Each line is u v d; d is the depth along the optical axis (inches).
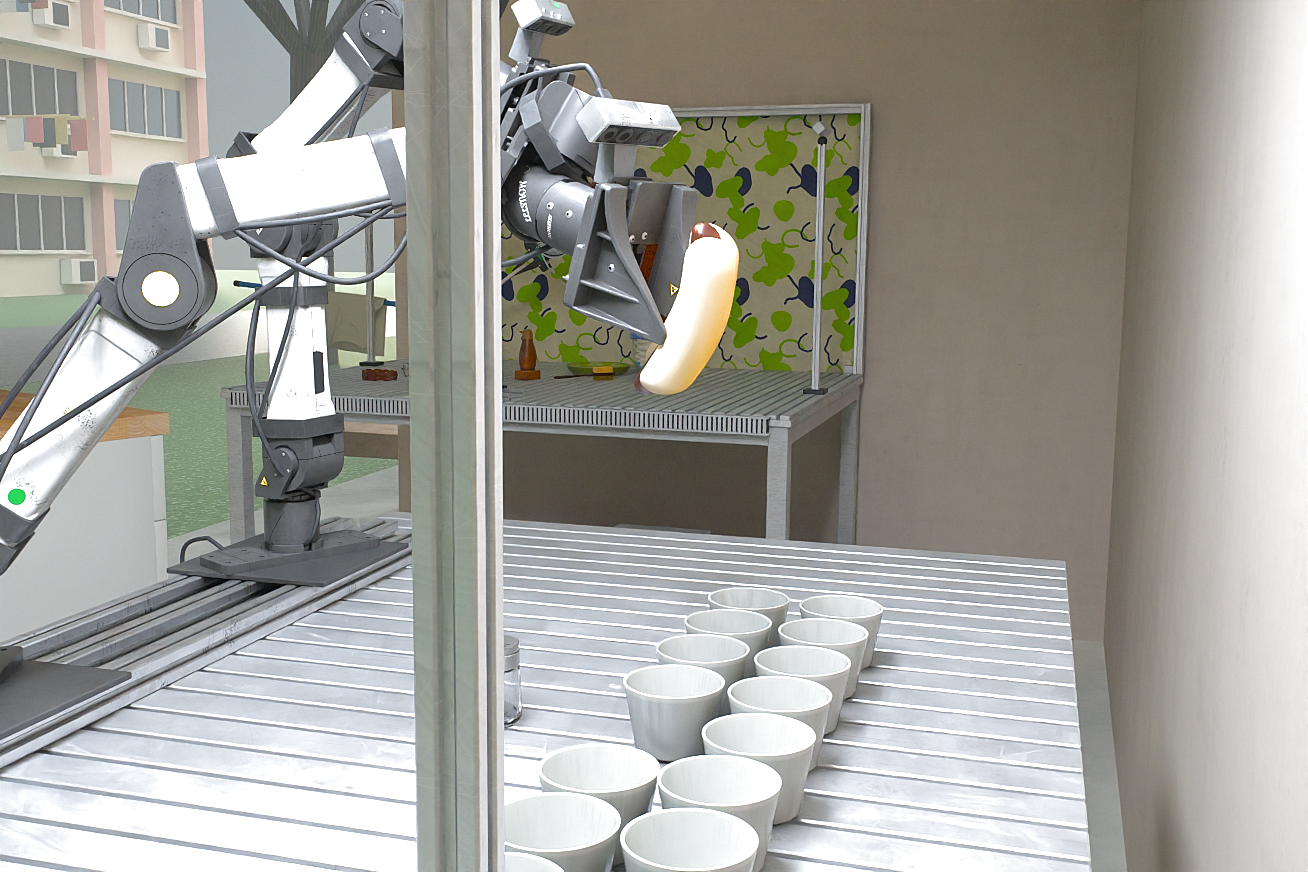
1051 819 35.90
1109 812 113.76
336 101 54.15
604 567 63.38
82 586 88.66
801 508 172.44
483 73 13.83
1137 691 101.60
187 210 38.73
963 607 56.96
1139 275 127.51
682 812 31.04
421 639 14.37
